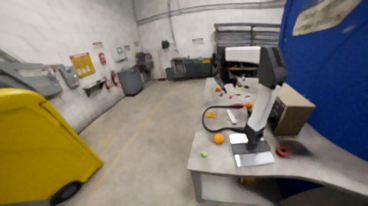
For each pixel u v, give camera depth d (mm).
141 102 3048
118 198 947
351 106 398
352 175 316
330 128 453
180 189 1048
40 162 780
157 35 3885
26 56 1306
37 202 984
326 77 472
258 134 416
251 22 2821
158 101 2970
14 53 1252
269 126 595
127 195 986
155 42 4053
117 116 2531
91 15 2025
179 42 3857
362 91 380
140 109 2702
